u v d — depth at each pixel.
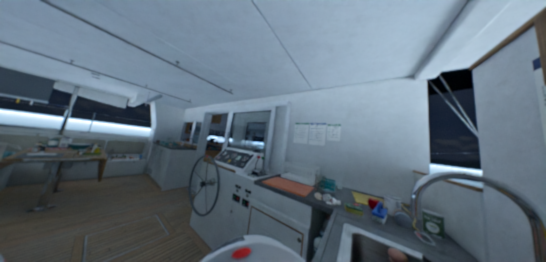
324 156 1.508
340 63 1.138
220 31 0.957
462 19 0.651
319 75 1.361
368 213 0.793
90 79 2.431
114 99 3.376
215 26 0.919
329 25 0.807
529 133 0.363
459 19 0.665
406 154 1.125
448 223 0.660
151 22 0.955
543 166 0.333
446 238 0.626
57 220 1.528
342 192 1.149
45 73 2.412
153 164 3.204
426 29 0.758
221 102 2.877
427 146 1.063
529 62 0.369
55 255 1.140
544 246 0.255
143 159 3.463
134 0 0.805
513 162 0.397
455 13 0.661
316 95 1.706
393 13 0.696
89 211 1.749
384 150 1.213
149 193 2.439
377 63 1.082
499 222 0.429
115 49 1.356
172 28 0.986
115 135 3.645
